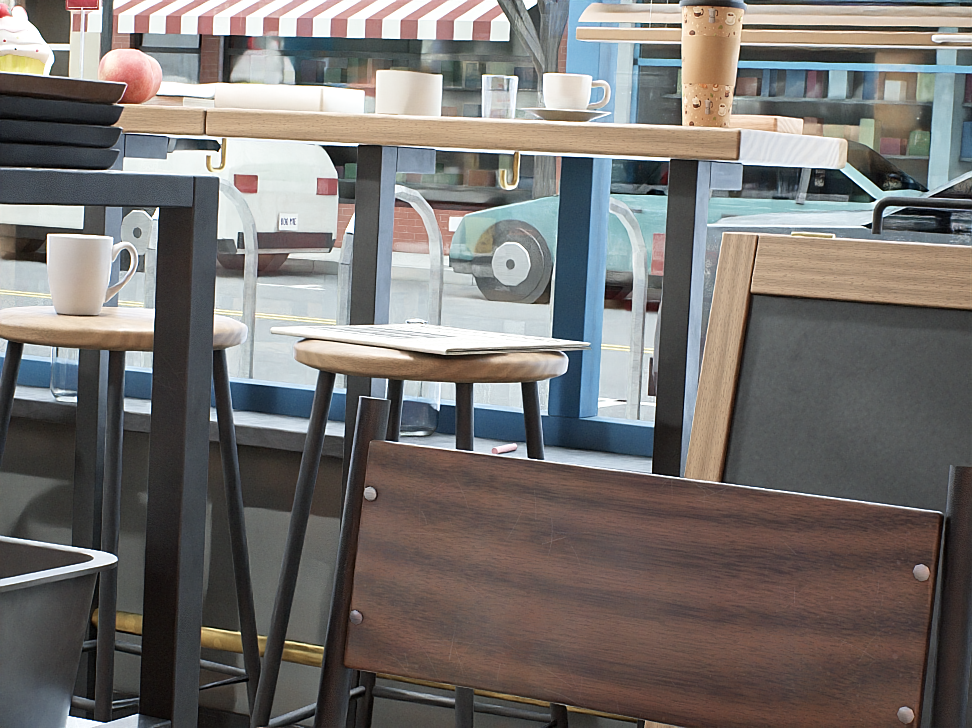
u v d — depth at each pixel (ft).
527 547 4.822
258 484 11.686
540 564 4.806
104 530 9.557
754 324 8.700
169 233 5.138
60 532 12.322
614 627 4.714
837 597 4.430
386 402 5.015
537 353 9.123
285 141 10.795
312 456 9.223
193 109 10.482
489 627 4.848
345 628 5.003
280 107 10.948
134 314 10.109
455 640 4.877
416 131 9.918
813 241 8.634
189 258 5.115
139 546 12.071
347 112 11.032
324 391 9.214
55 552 5.327
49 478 12.340
